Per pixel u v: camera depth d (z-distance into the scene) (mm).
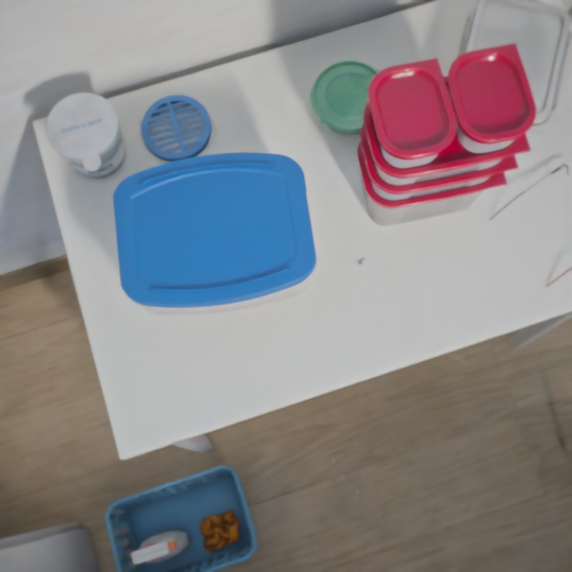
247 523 1725
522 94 913
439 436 1819
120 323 1140
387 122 910
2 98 1178
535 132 1209
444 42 1251
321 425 1829
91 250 1169
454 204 1179
